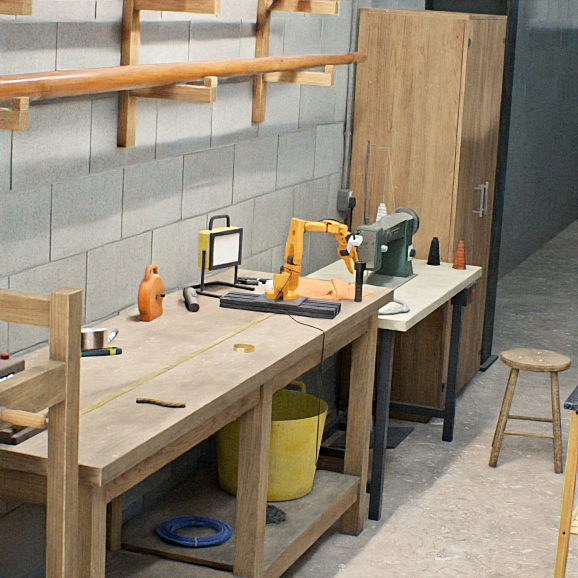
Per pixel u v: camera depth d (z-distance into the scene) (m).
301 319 4.649
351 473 5.270
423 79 6.472
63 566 3.066
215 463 5.316
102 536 3.279
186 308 4.710
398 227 5.909
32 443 3.273
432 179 6.535
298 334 4.449
